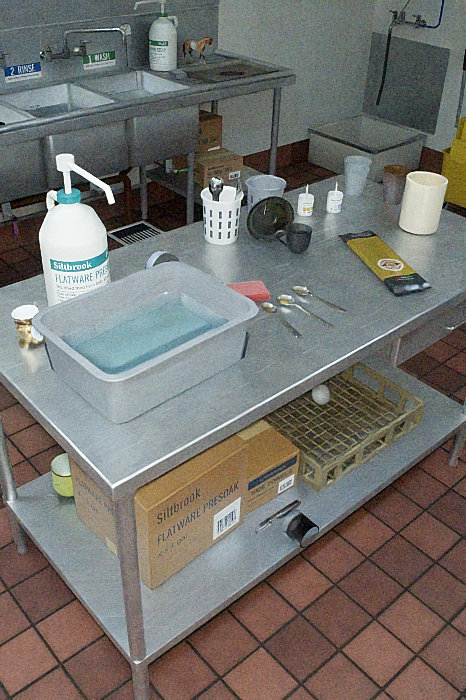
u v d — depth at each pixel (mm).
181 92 3281
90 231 1503
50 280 1556
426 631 1954
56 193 1492
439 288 1781
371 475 2120
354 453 2078
